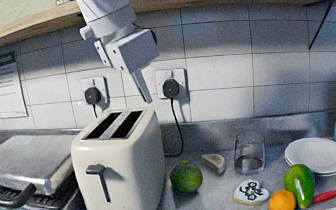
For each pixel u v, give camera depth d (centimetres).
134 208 42.4
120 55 31.5
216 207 47.3
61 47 71.3
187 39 66.2
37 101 78.2
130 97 73.2
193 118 72.6
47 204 42.7
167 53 68.1
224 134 71.6
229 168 62.1
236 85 68.1
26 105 79.4
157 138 54.6
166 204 50.7
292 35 61.5
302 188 39.6
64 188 48.7
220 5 62.2
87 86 72.6
